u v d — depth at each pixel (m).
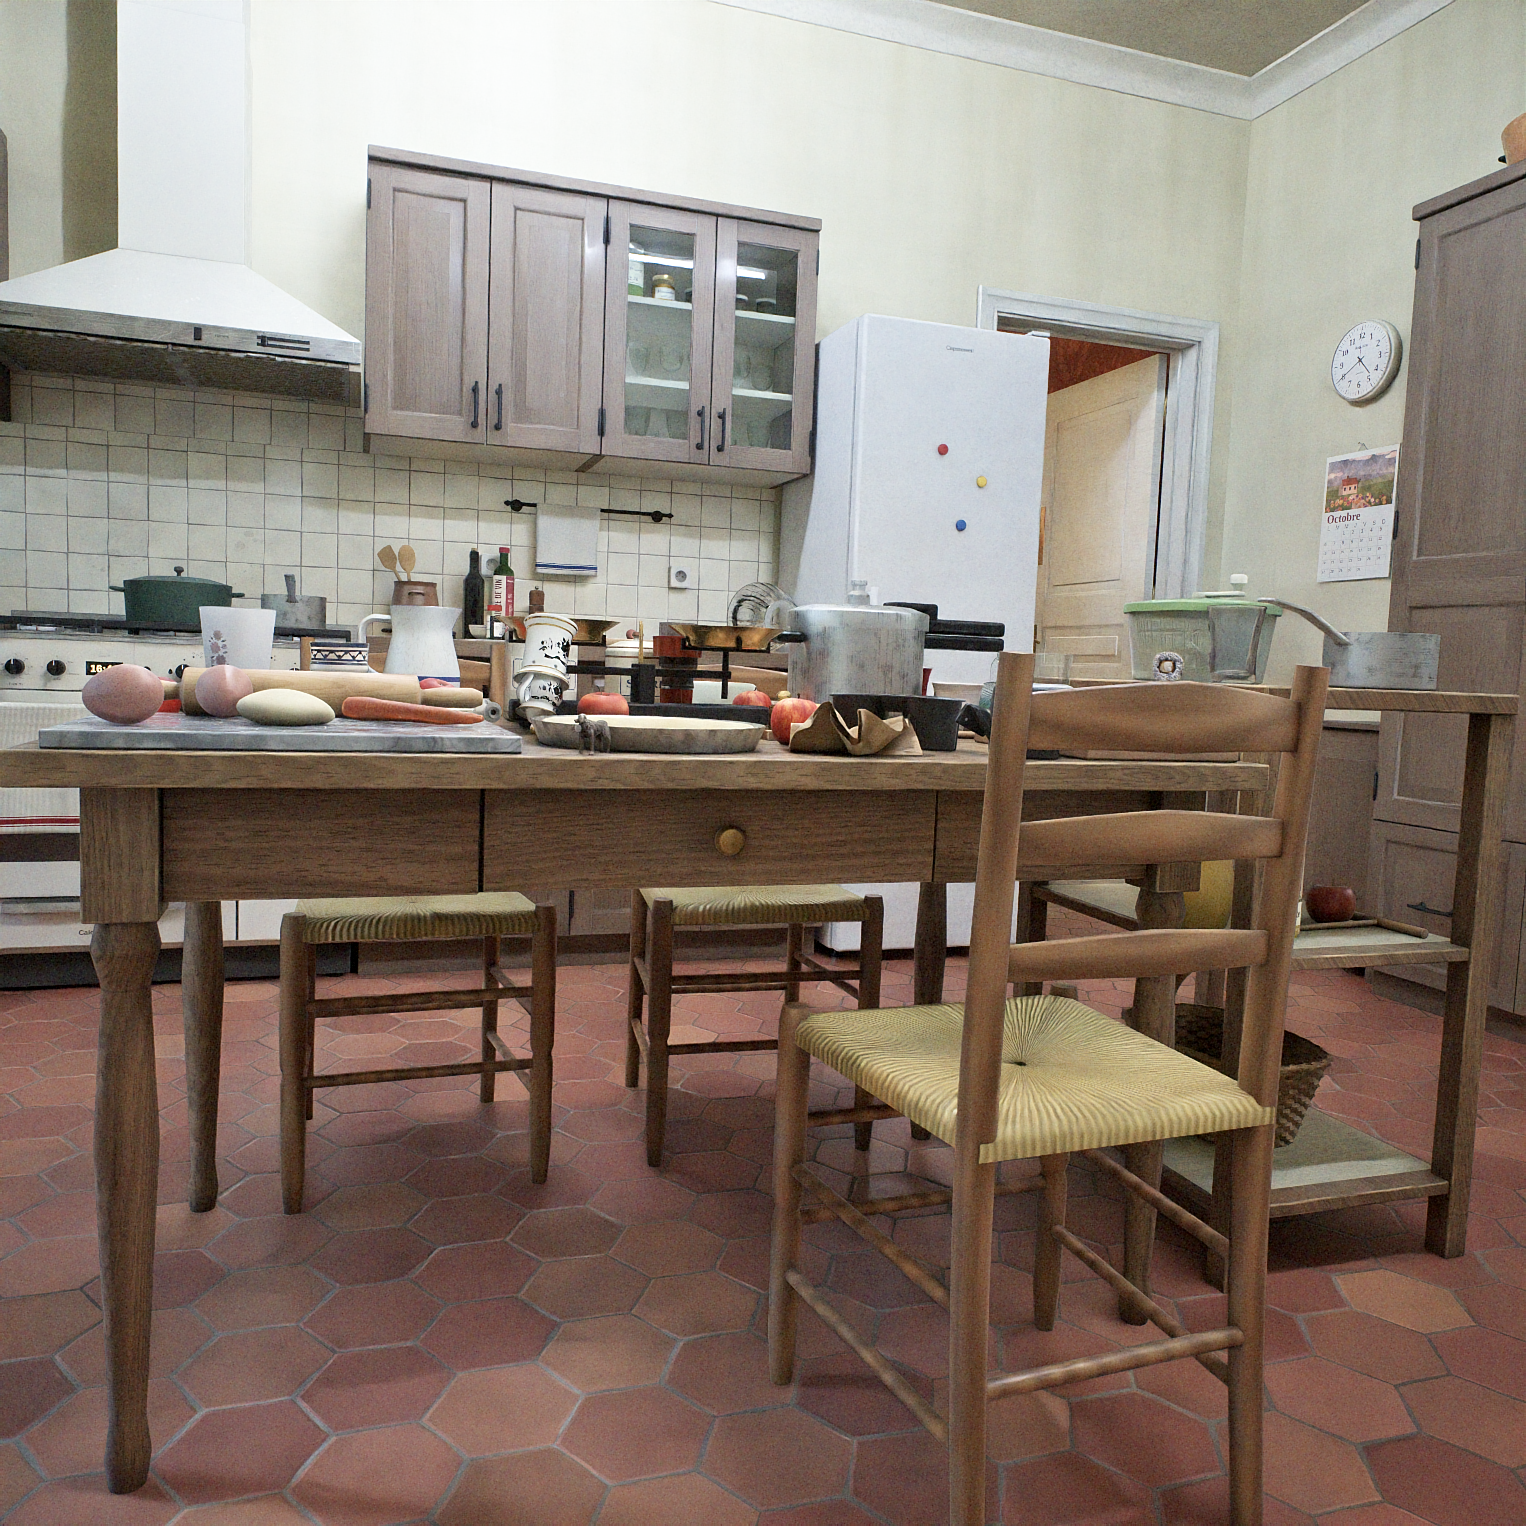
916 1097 1.168
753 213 3.503
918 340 3.375
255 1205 1.841
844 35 3.918
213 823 1.184
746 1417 1.367
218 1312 1.542
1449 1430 1.392
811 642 1.870
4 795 2.744
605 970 3.315
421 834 1.248
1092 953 1.082
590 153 3.696
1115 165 4.275
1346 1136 1.973
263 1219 1.797
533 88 3.626
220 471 3.439
